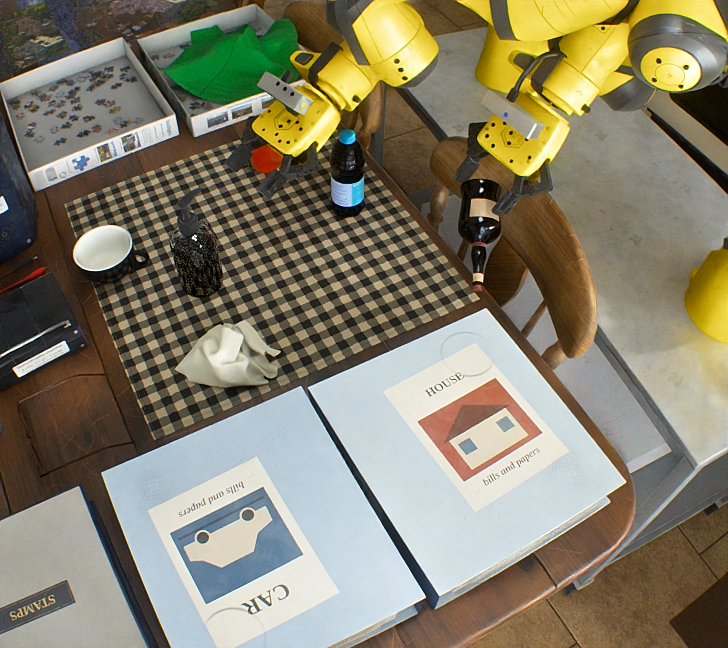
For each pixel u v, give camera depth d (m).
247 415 0.895
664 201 1.305
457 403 0.912
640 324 1.121
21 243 1.145
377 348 1.052
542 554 0.859
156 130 1.316
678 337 1.106
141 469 0.848
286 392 0.915
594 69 0.902
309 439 0.874
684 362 1.076
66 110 1.412
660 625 1.487
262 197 1.243
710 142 2.264
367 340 1.059
